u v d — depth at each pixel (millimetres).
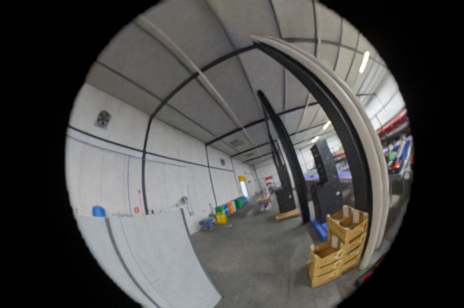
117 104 1547
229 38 1590
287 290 456
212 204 6313
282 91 4460
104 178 1060
